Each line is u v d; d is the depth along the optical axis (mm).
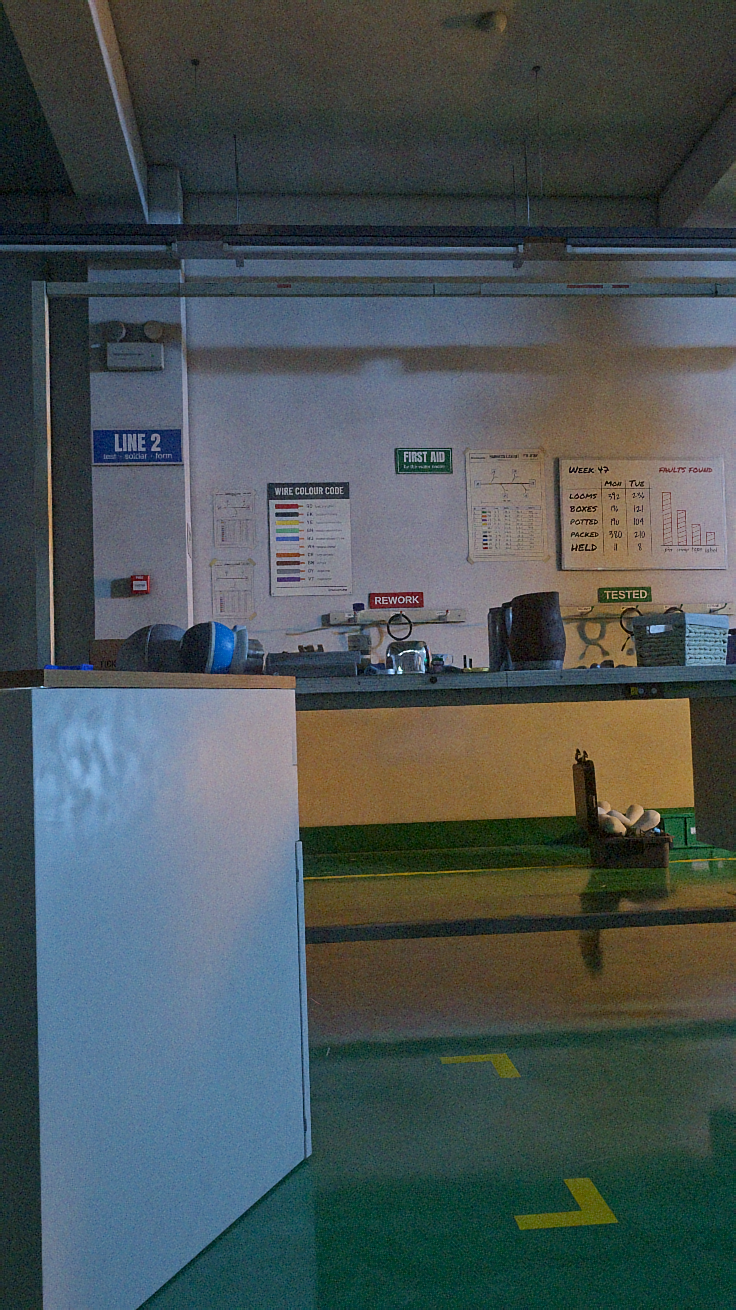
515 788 5376
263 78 4445
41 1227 1125
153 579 5012
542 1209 1490
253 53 4274
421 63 4377
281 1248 1406
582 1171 1607
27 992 1141
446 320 5478
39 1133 1130
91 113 4147
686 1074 2008
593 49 4321
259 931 1578
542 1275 1318
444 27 4150
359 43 4232
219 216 5408
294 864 1691
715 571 5526
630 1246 1381
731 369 5593
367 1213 1495
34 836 1146
